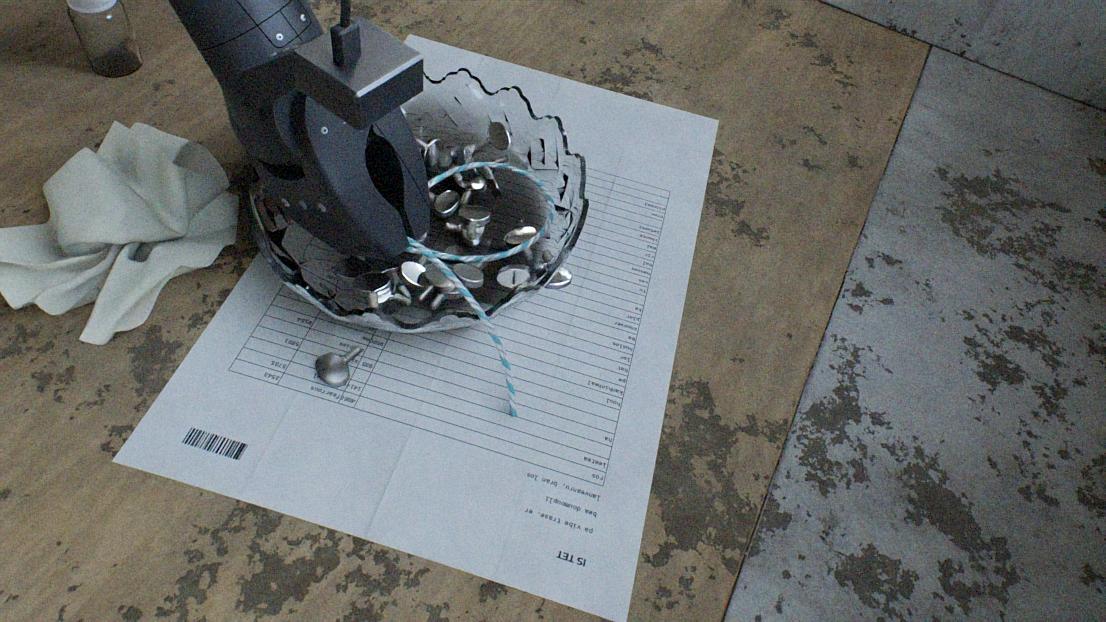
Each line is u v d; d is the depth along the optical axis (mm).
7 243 503
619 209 617
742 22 811
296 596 412
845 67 783
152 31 679
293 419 472
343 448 464
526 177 597
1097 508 508
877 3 825
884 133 723
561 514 456
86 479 437
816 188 664
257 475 448
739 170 666
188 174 532
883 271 613
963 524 487
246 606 406
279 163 470
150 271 513
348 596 415
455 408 489
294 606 409
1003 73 811
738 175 662
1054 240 661
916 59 808
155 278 515
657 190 636
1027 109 776
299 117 431
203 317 508
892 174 688
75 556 413
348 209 448
